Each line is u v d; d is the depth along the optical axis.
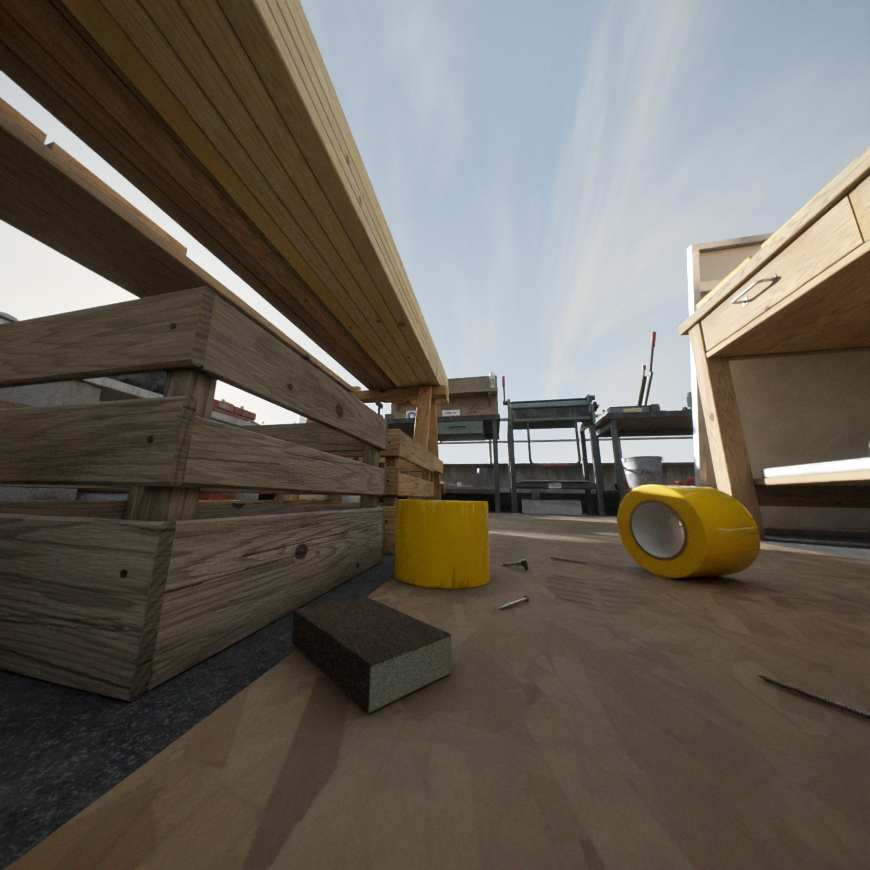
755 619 0.298
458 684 0.184
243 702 0.164
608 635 0.255
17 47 0.378
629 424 2.819
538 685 0.184
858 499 1.030
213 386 0.249
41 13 0.351
